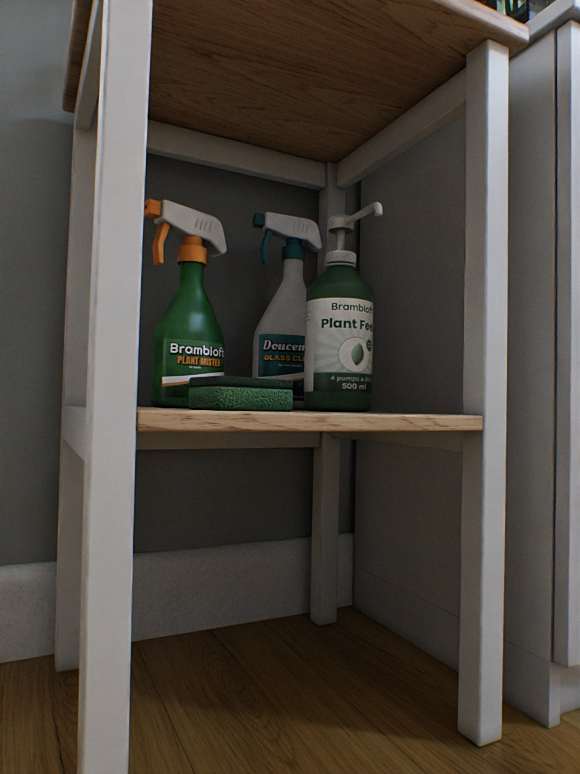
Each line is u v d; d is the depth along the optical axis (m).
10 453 0.703
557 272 0.581
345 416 0.470
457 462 0.705
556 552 0.571
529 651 0.594
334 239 0.851
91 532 0.374
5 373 0.702
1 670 0.662
